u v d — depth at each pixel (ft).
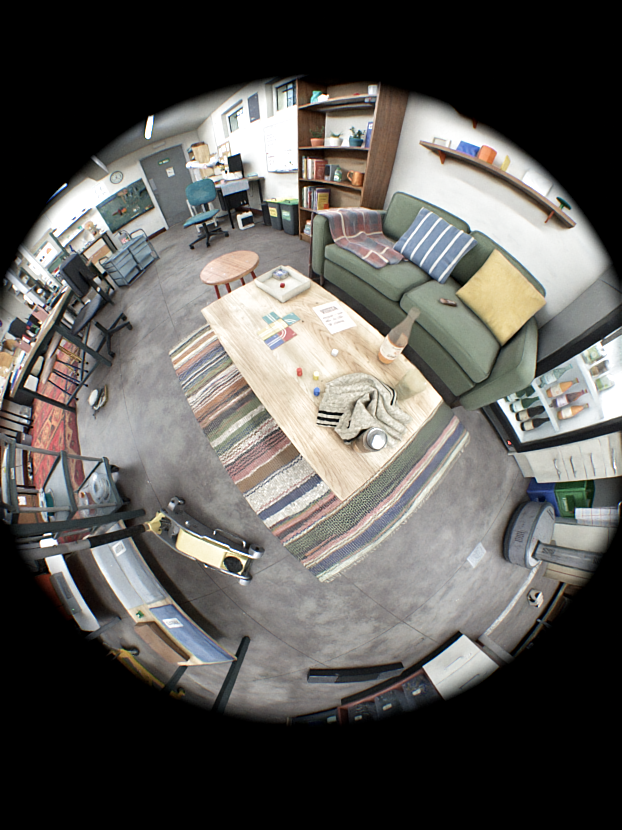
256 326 1.995
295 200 4.219
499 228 1.389
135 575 1.310
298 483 2.740
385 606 1.902
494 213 1.226
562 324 1.115
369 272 2.552
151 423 2.987
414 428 1.638
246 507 2.597
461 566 2.062
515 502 2.407
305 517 2.563
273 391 1.737
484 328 2.170
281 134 1.877
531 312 1.411
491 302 1.842
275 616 1.843
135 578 1.284
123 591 1.097
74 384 3.259
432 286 2.414
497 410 2.655
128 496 2.431
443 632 1.354
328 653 1.424
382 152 1.368
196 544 1.955
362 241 2.771
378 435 1.189
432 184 1.656
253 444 2.924
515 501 2.416
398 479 2.757
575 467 1.073
